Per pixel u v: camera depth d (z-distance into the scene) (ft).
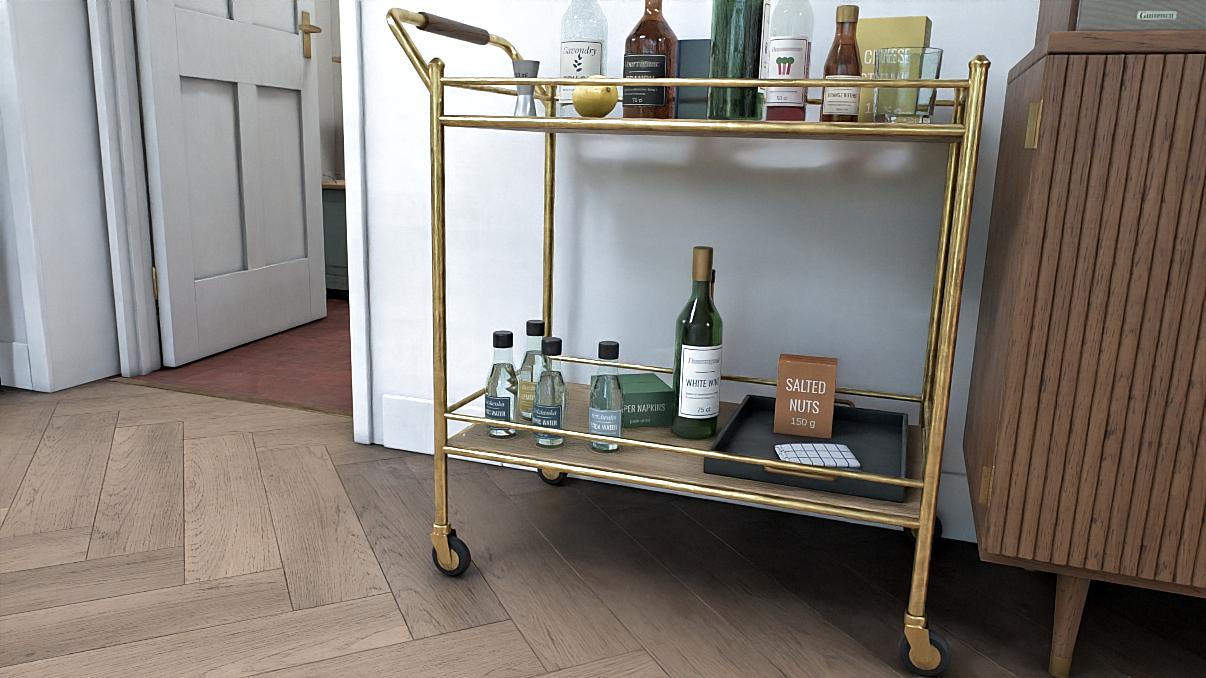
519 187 5.562
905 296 4.901
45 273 7.167
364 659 3.701
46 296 7.195
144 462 5.832
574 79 3.713
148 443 6.190
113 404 7.049
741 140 5.040
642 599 4.260
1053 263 3.192
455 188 5.716
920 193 4.772
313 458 5.997
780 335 5.181
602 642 3.882
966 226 3.297
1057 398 3.284
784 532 5.056
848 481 3.790
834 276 5.011
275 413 6.944
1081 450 3.284
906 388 4.996
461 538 4.857
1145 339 3.139
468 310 5.858
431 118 3.957
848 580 4.511
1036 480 3.355
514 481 5.697
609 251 5.441
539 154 5.474
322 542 4.758
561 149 5.418
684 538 4.940
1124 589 4.504
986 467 3.463
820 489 3.838
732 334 5.278
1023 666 3.795
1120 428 3.223
